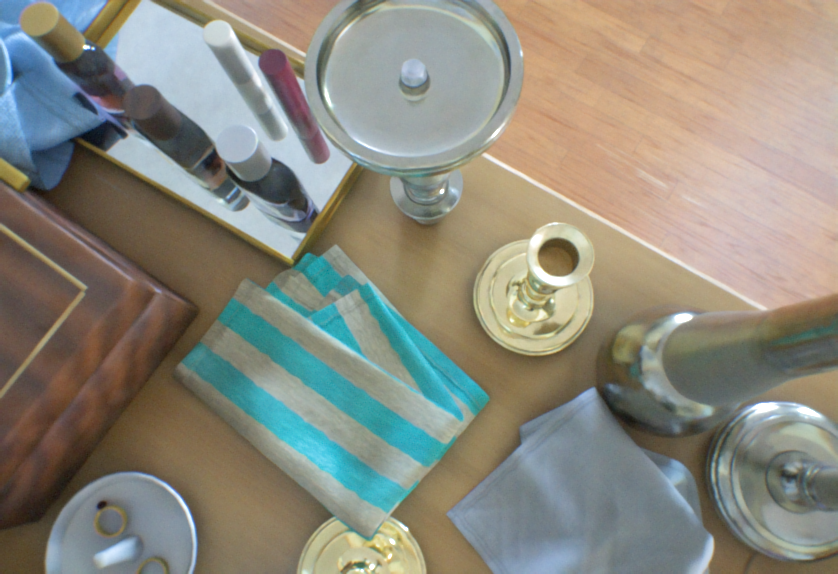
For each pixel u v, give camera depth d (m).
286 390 0.427
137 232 0.469
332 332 0.438
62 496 0.427
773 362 0.252
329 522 0.407
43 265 0.360
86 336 0.350
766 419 0.396
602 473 0.397
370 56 0.297
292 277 0.449
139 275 0.398
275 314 0.442
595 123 1.356
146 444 0.432
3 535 0.423
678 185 1.314
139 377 0.428
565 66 1.391
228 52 0.419
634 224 1.299
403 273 0.452
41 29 0.385
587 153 1.341
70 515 0.411
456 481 0.417
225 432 0.432
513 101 0.272
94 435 0.420
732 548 0.400
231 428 0.432
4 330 0.352
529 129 1.360
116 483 0.417
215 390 0.428
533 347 0.426
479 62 0.293
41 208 0.395
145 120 0.384
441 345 0.439
